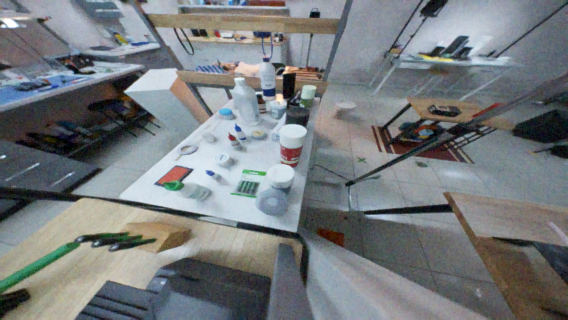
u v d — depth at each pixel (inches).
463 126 16.96
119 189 48.77
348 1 20.91
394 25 81.87
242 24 26.43
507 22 73.59
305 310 3.47
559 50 79.78
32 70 47.93
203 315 6.19
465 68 80.34
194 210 13.76
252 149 19.83
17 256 11.05
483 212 18.64
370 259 36.10
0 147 34.14
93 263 10.82
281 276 5.21
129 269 10.61
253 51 92.28
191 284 7.58
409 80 108.50
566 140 66.50
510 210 18.88
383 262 35.72
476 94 109.25
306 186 50.71
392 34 85.64
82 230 12.39
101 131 62.07
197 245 11.74
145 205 35.03
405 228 41.40
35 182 40.03
